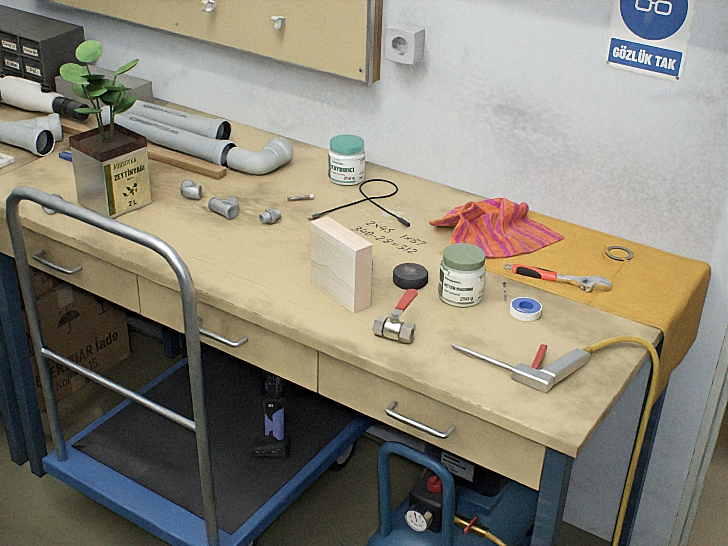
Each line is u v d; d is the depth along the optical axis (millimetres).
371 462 2580
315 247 1761
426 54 2070
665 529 2254
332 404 2483
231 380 2556
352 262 1683
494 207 2019
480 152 2099
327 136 2316
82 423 2681
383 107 2191
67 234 1945
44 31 2519
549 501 1554
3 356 2365
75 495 2447
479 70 2016
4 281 2195
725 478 2562
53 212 2009
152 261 1865
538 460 1530
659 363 1670
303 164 2250
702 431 2087
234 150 2189
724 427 2739
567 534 2380
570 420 1498
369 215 2045
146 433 2370
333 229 1727
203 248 1912
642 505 2261
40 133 2274
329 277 1756
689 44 1756
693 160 1844
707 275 1896
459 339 1673
